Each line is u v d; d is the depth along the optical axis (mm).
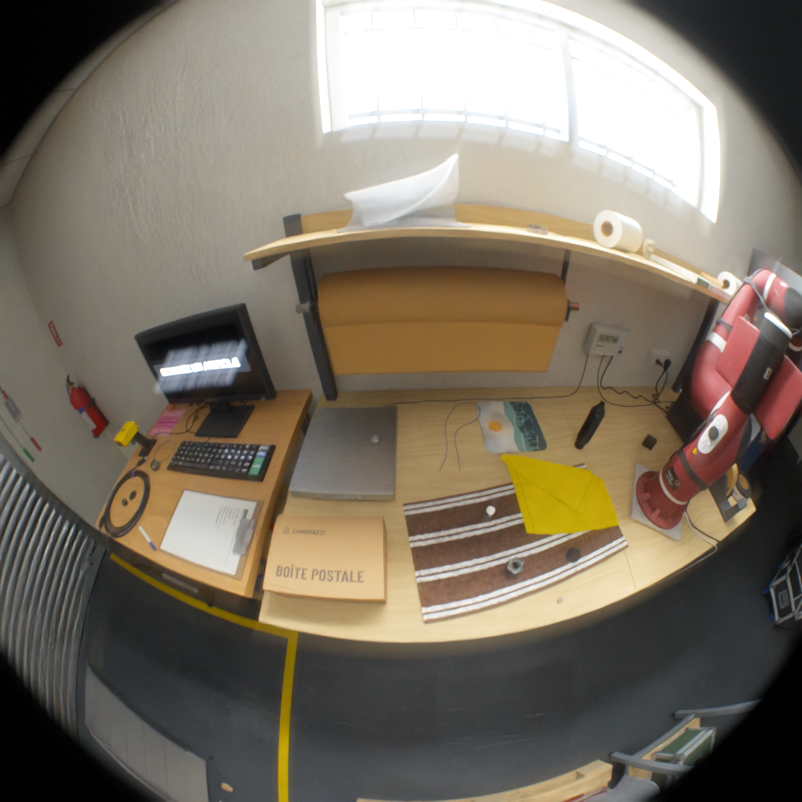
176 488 649
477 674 787
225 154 425
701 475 349
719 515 399
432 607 445
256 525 577
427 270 562
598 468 656
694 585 716
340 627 418
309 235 492
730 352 280
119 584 912
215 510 600
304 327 835
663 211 434
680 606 672
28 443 539
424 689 756
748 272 386
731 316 295
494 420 839
